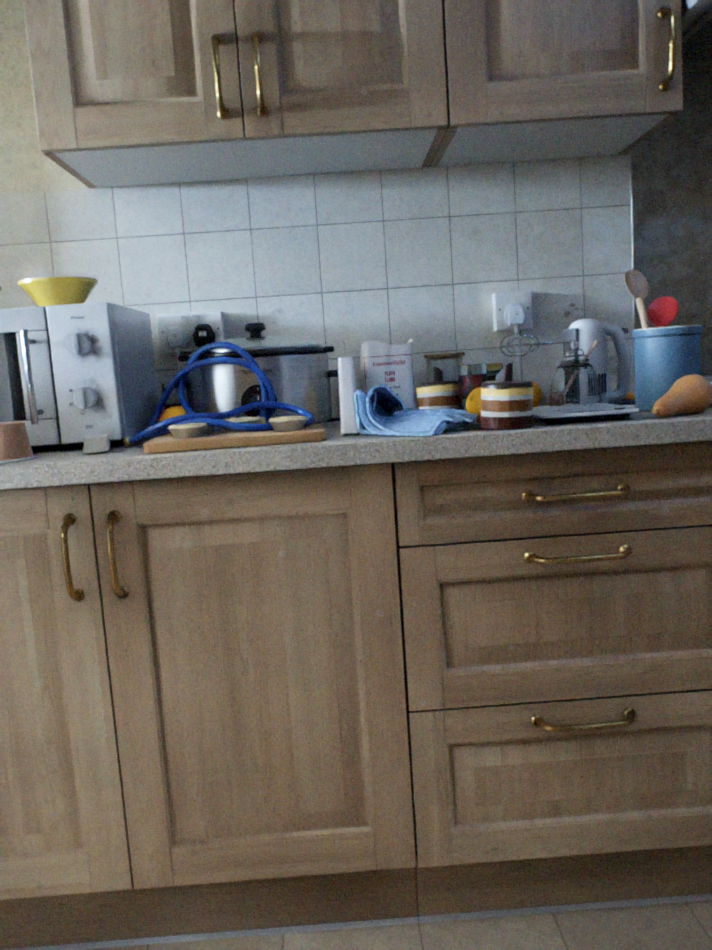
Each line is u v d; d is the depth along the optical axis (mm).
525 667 1408
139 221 1852
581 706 1419
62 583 1367
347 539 1378
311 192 1854
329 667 1399
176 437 1391
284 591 1380
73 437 1507
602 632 1404
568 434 1324
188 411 1558
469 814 1444
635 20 1526
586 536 1380
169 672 1397
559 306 1901
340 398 1429
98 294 1870
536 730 1422
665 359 1485
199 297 1877
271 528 1370
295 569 1376
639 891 1537
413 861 1447
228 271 1871
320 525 1372
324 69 1518
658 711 1424
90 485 1348
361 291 1885
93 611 1375
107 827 1424
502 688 1411
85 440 1400
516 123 1556
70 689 1391
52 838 1429
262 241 1865
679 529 1383
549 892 1532
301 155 1677
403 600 1386
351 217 1863
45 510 1351
